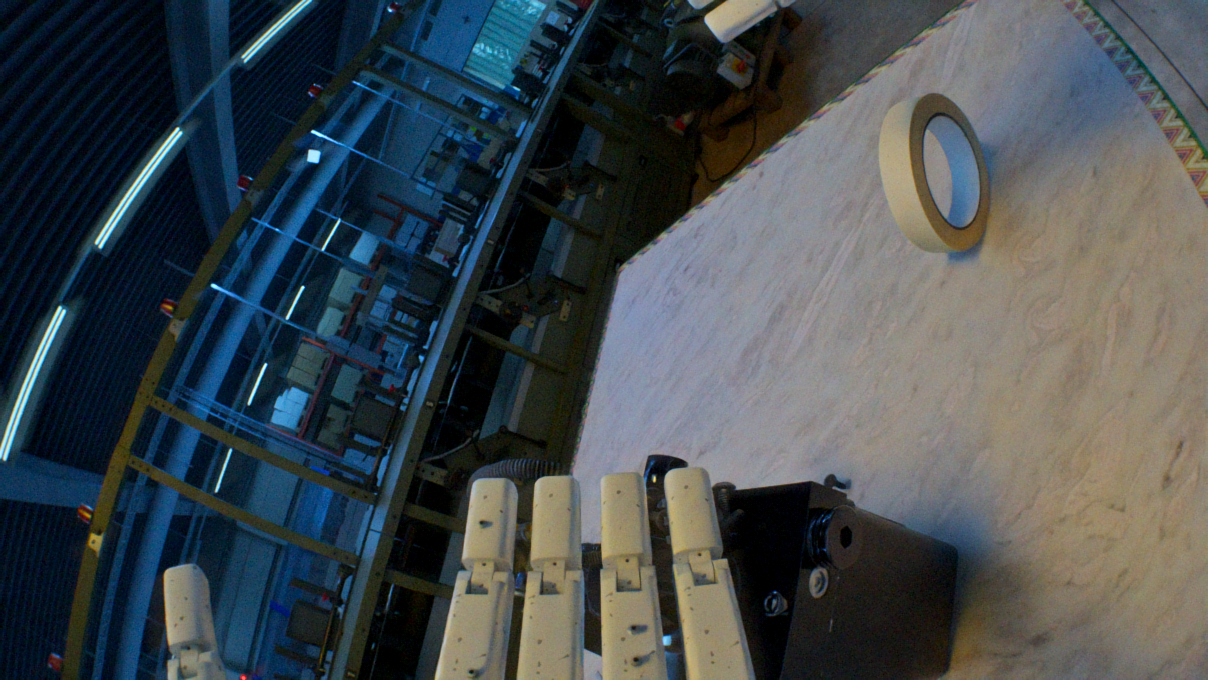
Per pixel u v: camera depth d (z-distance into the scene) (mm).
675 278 726
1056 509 197
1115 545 156
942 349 311
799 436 406
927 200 275
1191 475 128
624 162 2486
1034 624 178
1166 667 99
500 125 6409
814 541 166
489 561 137
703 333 604
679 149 2750
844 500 186
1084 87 236
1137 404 170
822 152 524
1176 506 131
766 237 564
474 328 1841
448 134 9511
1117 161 208
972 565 230
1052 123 263
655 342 702
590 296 2107
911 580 203
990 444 252
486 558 135
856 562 184
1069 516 188
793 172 562
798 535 173
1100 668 131
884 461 321
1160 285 171
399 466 1547
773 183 592
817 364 420
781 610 158
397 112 13126
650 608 119
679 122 2654
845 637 170
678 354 636
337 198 13758
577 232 2269
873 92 473
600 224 2324
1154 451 153
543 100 2596
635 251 2316
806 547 169
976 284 301
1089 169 229
